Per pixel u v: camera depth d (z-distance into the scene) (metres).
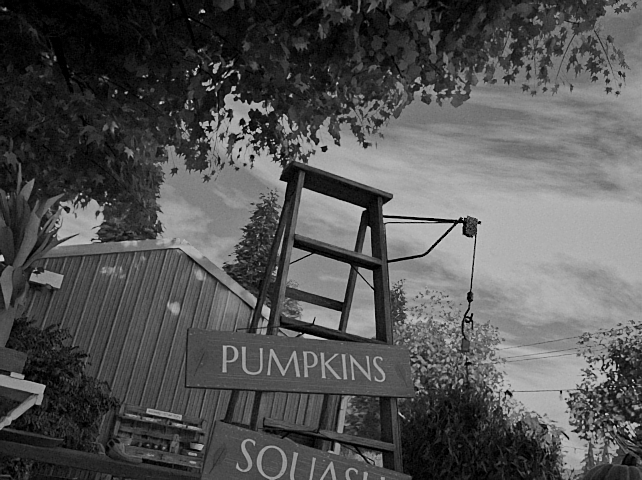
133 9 3.631
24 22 3.149
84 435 8.223
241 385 1.753
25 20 3.165
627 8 5.344
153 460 11.424
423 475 2.042
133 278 12.037
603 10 5.664
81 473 10.801
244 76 5.227
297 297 2.441
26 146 4.137
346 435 1.809
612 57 5.895
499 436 1.907
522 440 1.810
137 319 11.888
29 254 1.876
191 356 1.731
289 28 4.427
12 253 1.796
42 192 5.128
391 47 4.346
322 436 1.783
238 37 3.979
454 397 2.017
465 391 1.950
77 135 4.264
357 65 4.471
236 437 1.649
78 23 4.015
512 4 4.385
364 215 2.539
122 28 3.597
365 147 6.135
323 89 4.615
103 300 11.647
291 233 2.168
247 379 1.768
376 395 1.920
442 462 1.925
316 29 3.726
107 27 3.577
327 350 1.921
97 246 11.789
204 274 12.751
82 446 8.347
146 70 3.543
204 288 12.687
